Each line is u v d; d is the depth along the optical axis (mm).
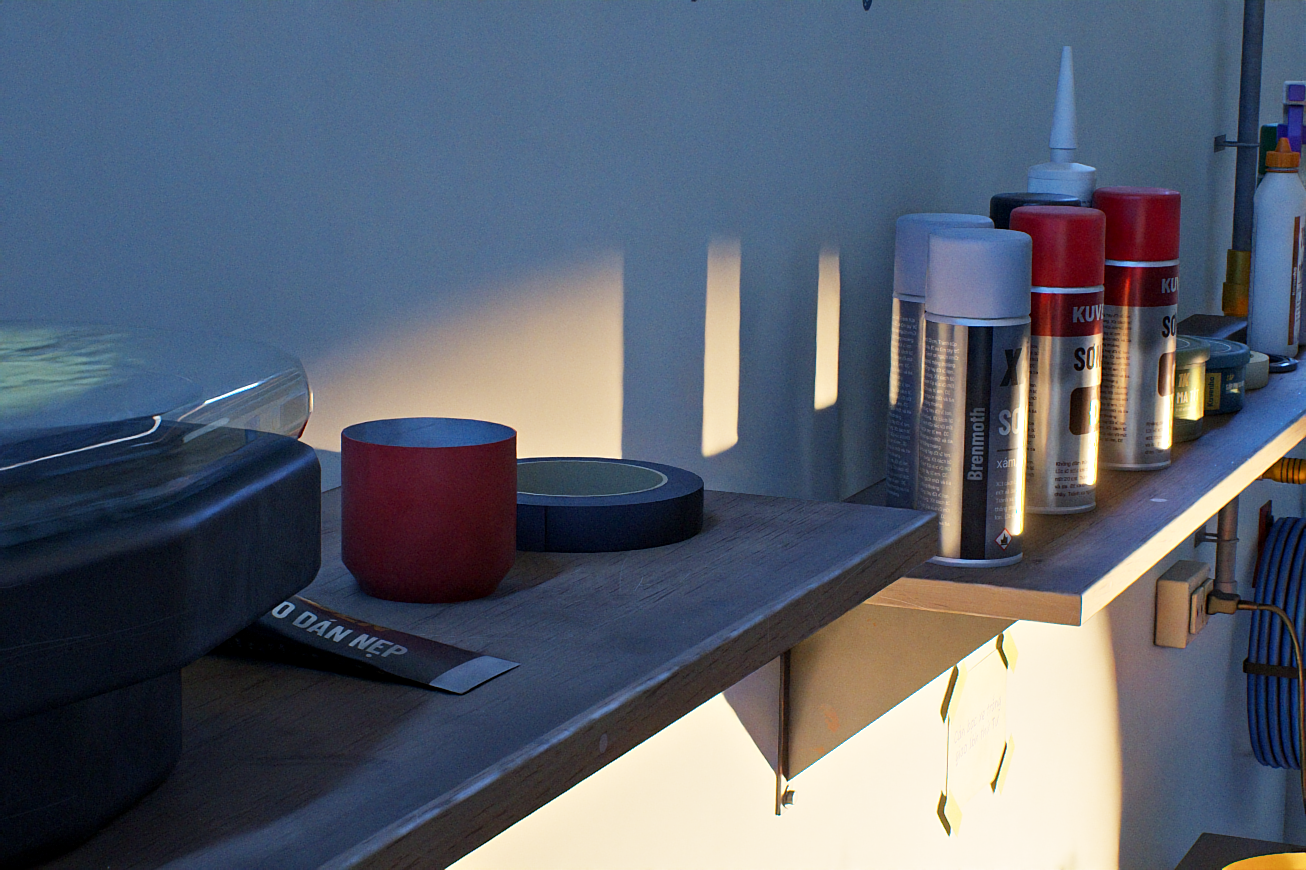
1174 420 2146
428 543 1035
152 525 736
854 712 1824
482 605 1045
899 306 1808
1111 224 2015
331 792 815
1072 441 1871
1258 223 2578
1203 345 2165
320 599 1050
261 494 797
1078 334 1859
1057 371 1861
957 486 1708
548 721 891
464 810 816
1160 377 2031
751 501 1245
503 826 842
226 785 820
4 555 696
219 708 901
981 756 2291
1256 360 2424
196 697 914
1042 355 1861
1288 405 2339
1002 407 1701
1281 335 2585
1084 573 1704
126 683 729
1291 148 2651
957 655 1790
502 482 1048
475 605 1044
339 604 1043
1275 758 3339
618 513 1136
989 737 2309
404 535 1035
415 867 790
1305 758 2886
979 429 1700
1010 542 1721
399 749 859
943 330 1699
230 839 772
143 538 729
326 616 962
